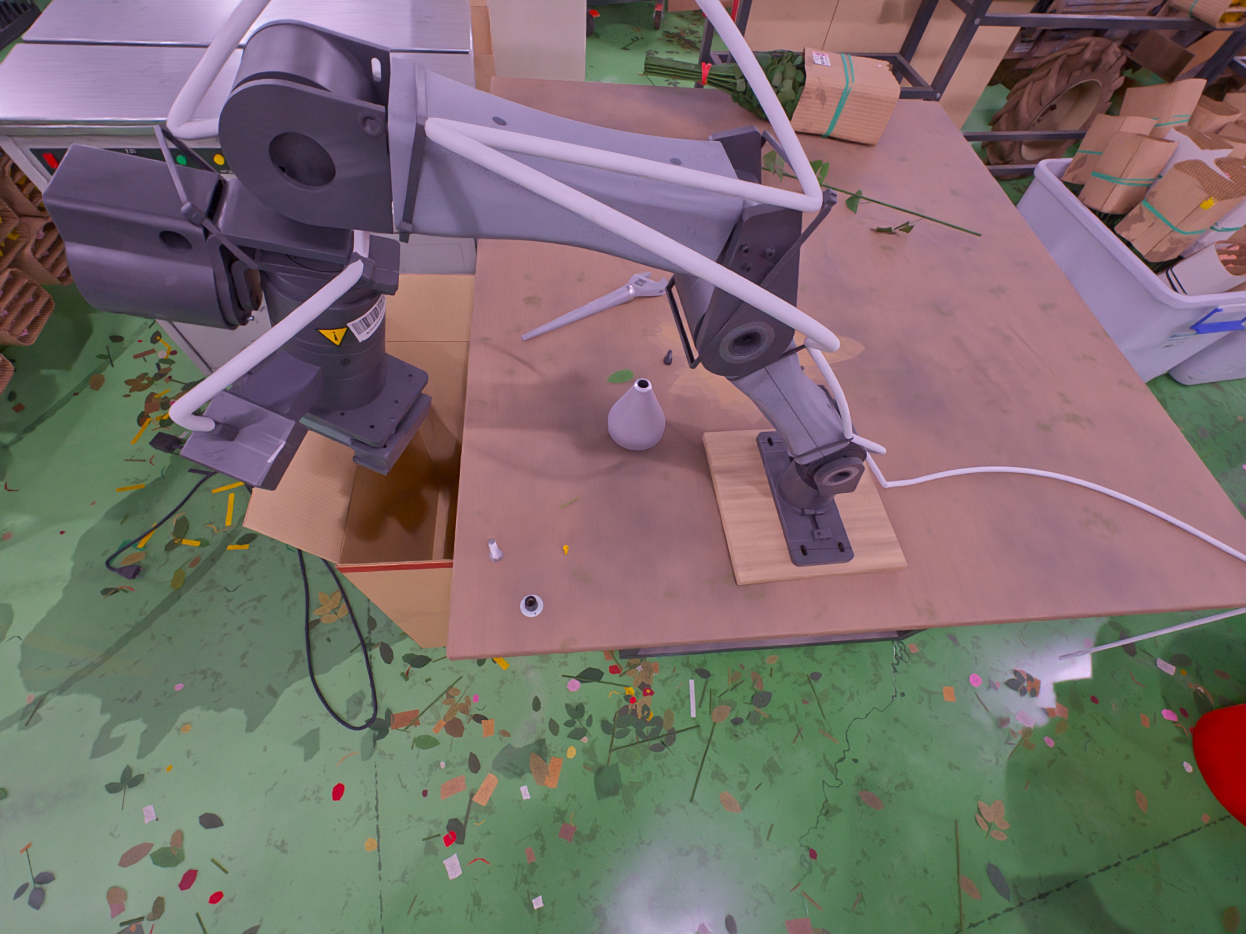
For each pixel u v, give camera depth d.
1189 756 1.307
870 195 1.052
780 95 1.080
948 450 0.746
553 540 0.627
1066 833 1.200
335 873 1.054
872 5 1.703
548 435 0.701
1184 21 1.662
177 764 1.122
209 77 0.242
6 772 1.090
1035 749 1.284
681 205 0.264
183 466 1.465
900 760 1.246
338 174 0.225
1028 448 0.760
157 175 0.245
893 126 1.200
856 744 1.256
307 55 0.212
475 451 0.679
